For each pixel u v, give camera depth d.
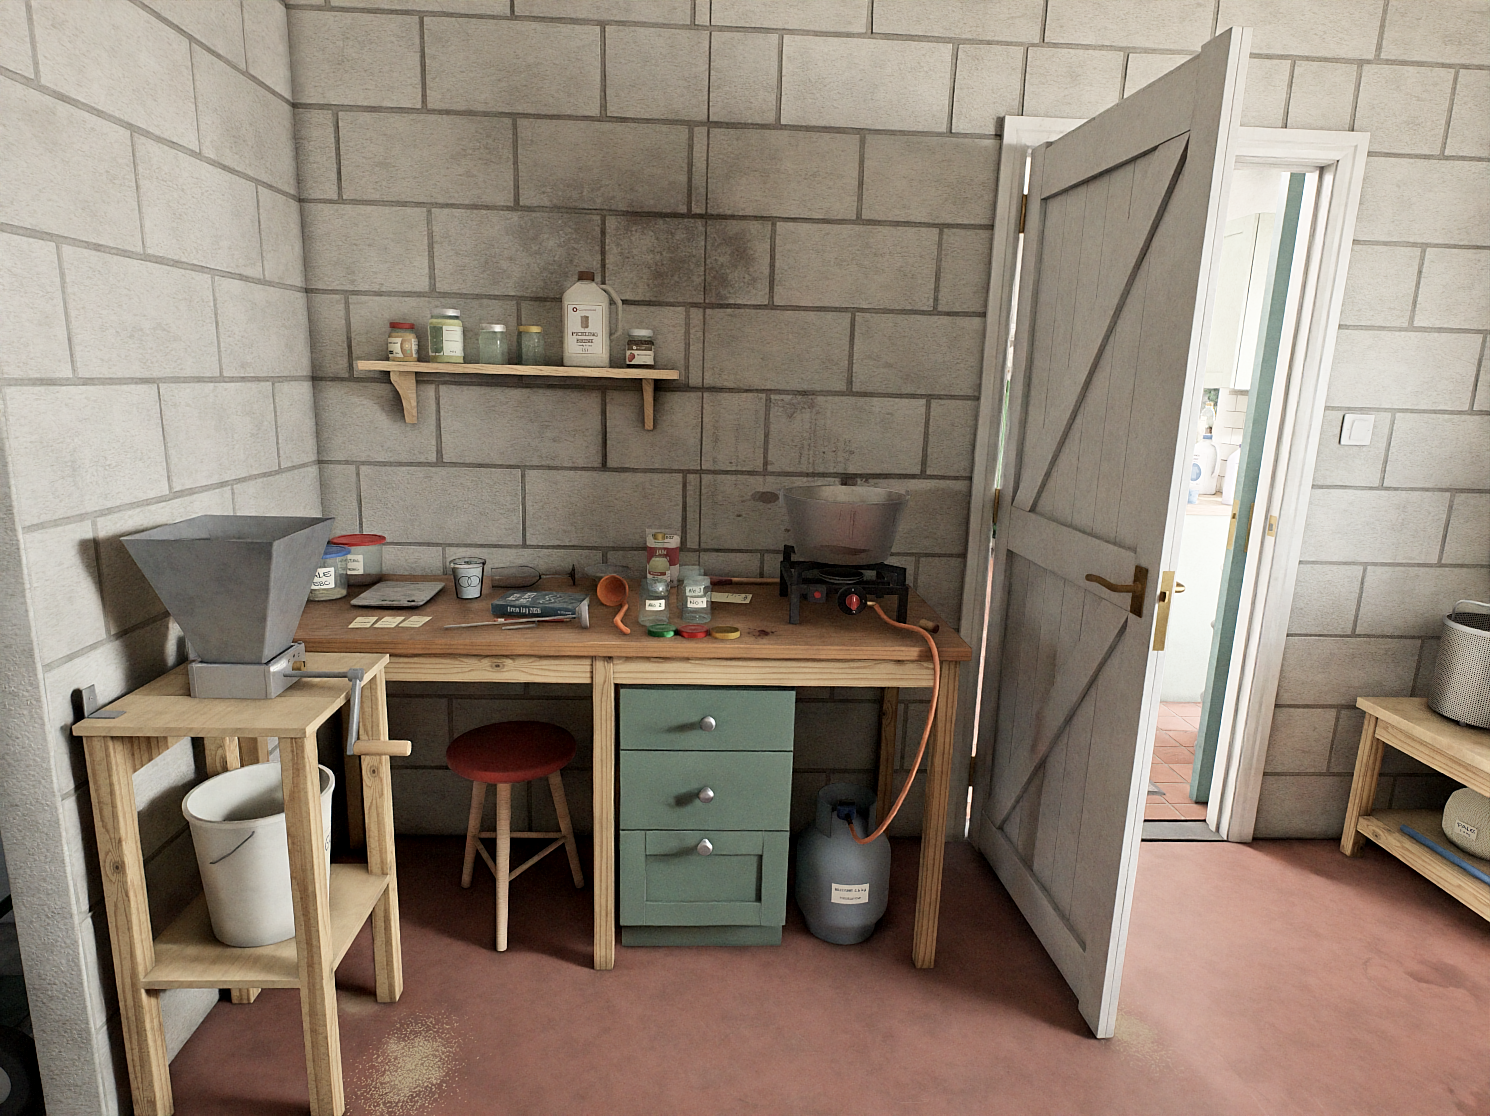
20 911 1.459
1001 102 2.252
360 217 2.239
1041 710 2.174
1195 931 2.267
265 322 2.059
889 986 2.026
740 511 2.446
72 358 1.433
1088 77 2.249
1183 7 2.224
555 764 2.100
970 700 2.581
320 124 2.189
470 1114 1.645
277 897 1.605
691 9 2.176
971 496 2.458
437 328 2.184
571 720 2.553
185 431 1.747
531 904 2.295
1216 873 2.541
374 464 2.376
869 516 1.995
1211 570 3.799
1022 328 2.314
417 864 2.463
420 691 2.513
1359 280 2.390
